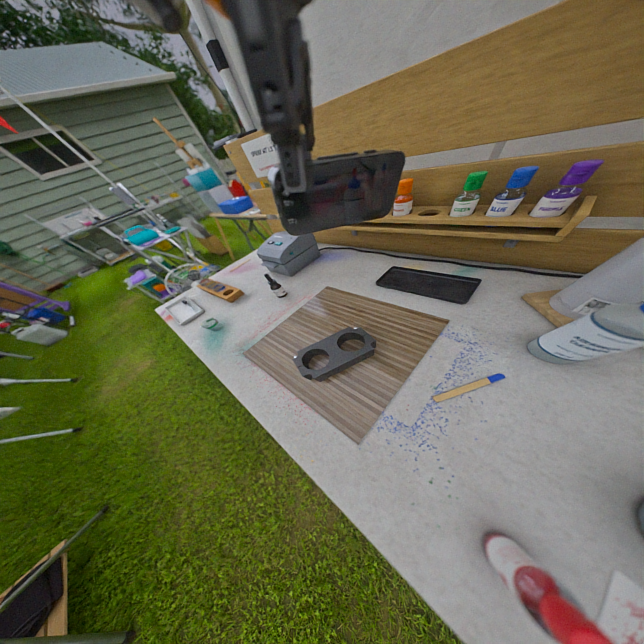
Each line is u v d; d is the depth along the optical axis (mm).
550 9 180
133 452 1031
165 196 4216
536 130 241
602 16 171
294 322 436
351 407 281
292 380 335
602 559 156
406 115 293
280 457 845
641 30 168
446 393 264
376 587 556
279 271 591
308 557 630
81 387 1497
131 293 2610
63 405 1415
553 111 224
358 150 370
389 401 274
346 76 415
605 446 197
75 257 3768
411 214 379
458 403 254
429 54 336
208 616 591
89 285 3329
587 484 184
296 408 302
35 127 2831
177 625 593
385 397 279
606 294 235
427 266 462
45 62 3100
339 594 563
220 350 435
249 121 610
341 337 339
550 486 188
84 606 678
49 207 3270
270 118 128
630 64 181
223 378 378
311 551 631
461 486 202
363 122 329
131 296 2536
